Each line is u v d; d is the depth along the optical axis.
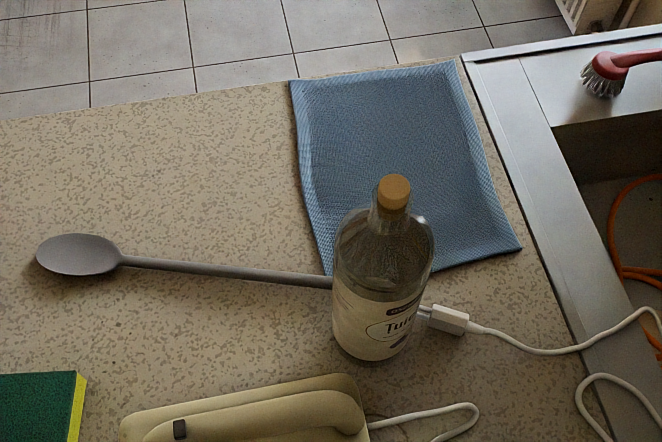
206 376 0.608
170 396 0.598
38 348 0.619
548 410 0.597
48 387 0.569
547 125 0.764
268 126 0.753
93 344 0.622
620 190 0.895
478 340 0.629
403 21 2.100
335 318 0.565
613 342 0.634
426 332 0.632
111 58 2.005
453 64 0.796
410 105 0.765
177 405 0.522
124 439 0.506
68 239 0.670
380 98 0.771
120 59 2.003
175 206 0.698
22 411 0.559
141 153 0.731
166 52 2.020
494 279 0.661
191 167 0.723
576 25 1.872
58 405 0.561
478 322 0.638
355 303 0.497
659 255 0.847
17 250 0.670
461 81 0.790
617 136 0.810
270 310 0.641
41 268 0.660
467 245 0.674
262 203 0.701
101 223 0.687
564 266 0.674
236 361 0.615
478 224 0.688
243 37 2.056
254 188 0.711
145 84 1.956
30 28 2.061
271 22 2.090
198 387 0.603
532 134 0.757
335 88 0.776
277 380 0.607
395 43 2.053
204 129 0.749
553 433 0.587
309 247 0.676
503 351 0.624
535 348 0.626
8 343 0.621
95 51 2.018
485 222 0.689
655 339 0.758
